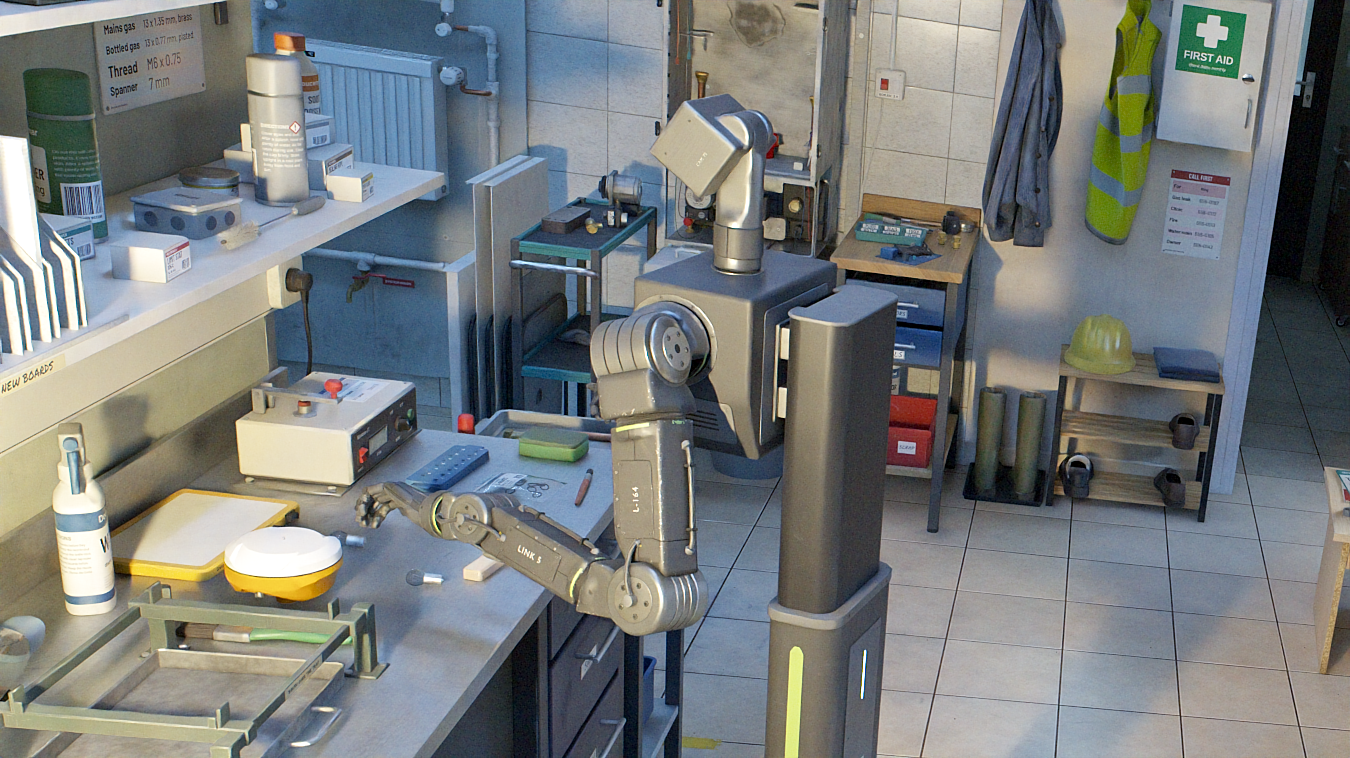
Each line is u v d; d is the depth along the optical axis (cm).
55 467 211.3
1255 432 613.0
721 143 208.4
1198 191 507.2
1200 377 503.5
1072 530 496.1
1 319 159.4
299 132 222.6
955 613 430.6
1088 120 495.7
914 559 458.3
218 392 250.3
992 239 501.2
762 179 215.8
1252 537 514.0
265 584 205.3
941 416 464.4
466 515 209.8
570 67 473.8
